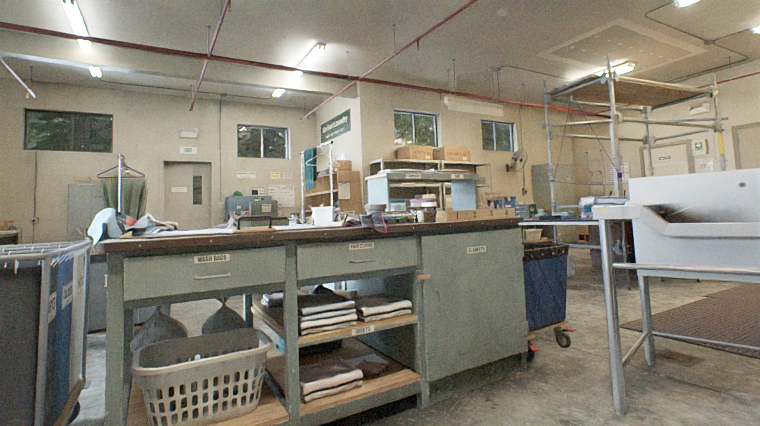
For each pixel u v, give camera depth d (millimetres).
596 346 2559
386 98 7409
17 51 4857
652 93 6192
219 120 7959
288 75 6584
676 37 5891
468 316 2019
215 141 7884
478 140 8498
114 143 7022
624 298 3803
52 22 4700
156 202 7268
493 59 6461
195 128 7632
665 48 6291
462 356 1977
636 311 3333
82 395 2157
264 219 5151
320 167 8735
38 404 1174
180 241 1380
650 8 4968
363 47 5785
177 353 1702
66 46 5102
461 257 2030
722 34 5870
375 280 2278
